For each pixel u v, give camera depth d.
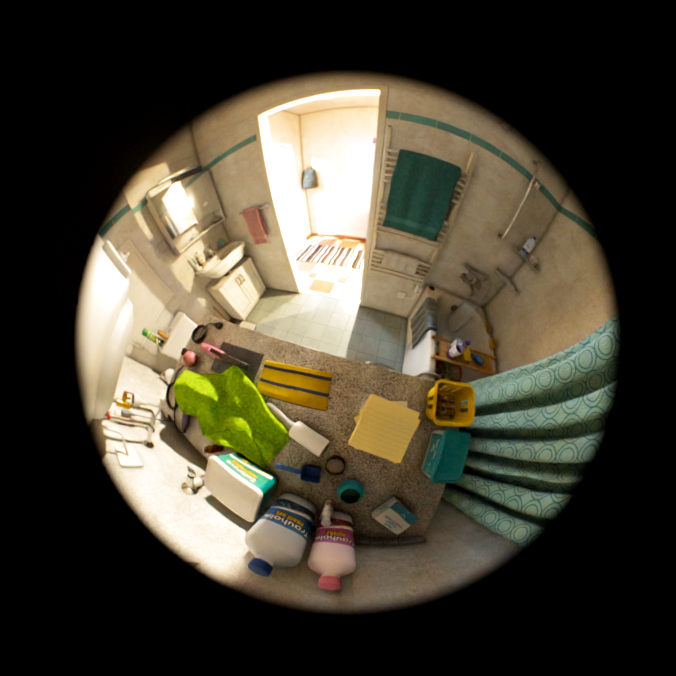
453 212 0.521
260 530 0.095
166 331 0.621
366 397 0.410
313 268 2.056
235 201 0.714
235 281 1.243
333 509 0.229
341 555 0.086
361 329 1.568
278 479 0.285
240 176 0.498
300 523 0.158
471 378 1.007
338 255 2.227
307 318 1.622
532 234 0.306
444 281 1.056
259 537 0.077
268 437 0.334
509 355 0.680
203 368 0.424
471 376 1.014
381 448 0.209
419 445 0.341
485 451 0.245
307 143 0.879
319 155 1.104
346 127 0.609
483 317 1.016
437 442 0.299
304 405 0.394
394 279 1.242
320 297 1.770
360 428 0.225
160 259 0.400
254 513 0.145
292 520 0.158
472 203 0.438
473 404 0.321
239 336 0.494
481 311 1.049
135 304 0.295
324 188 1.687
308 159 1.170
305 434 0.311
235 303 1.347
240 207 0.781
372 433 0.221
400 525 0.190
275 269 1.503
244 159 0.365
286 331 1.542
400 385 0.427
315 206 2.041
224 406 0.362
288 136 0.618
